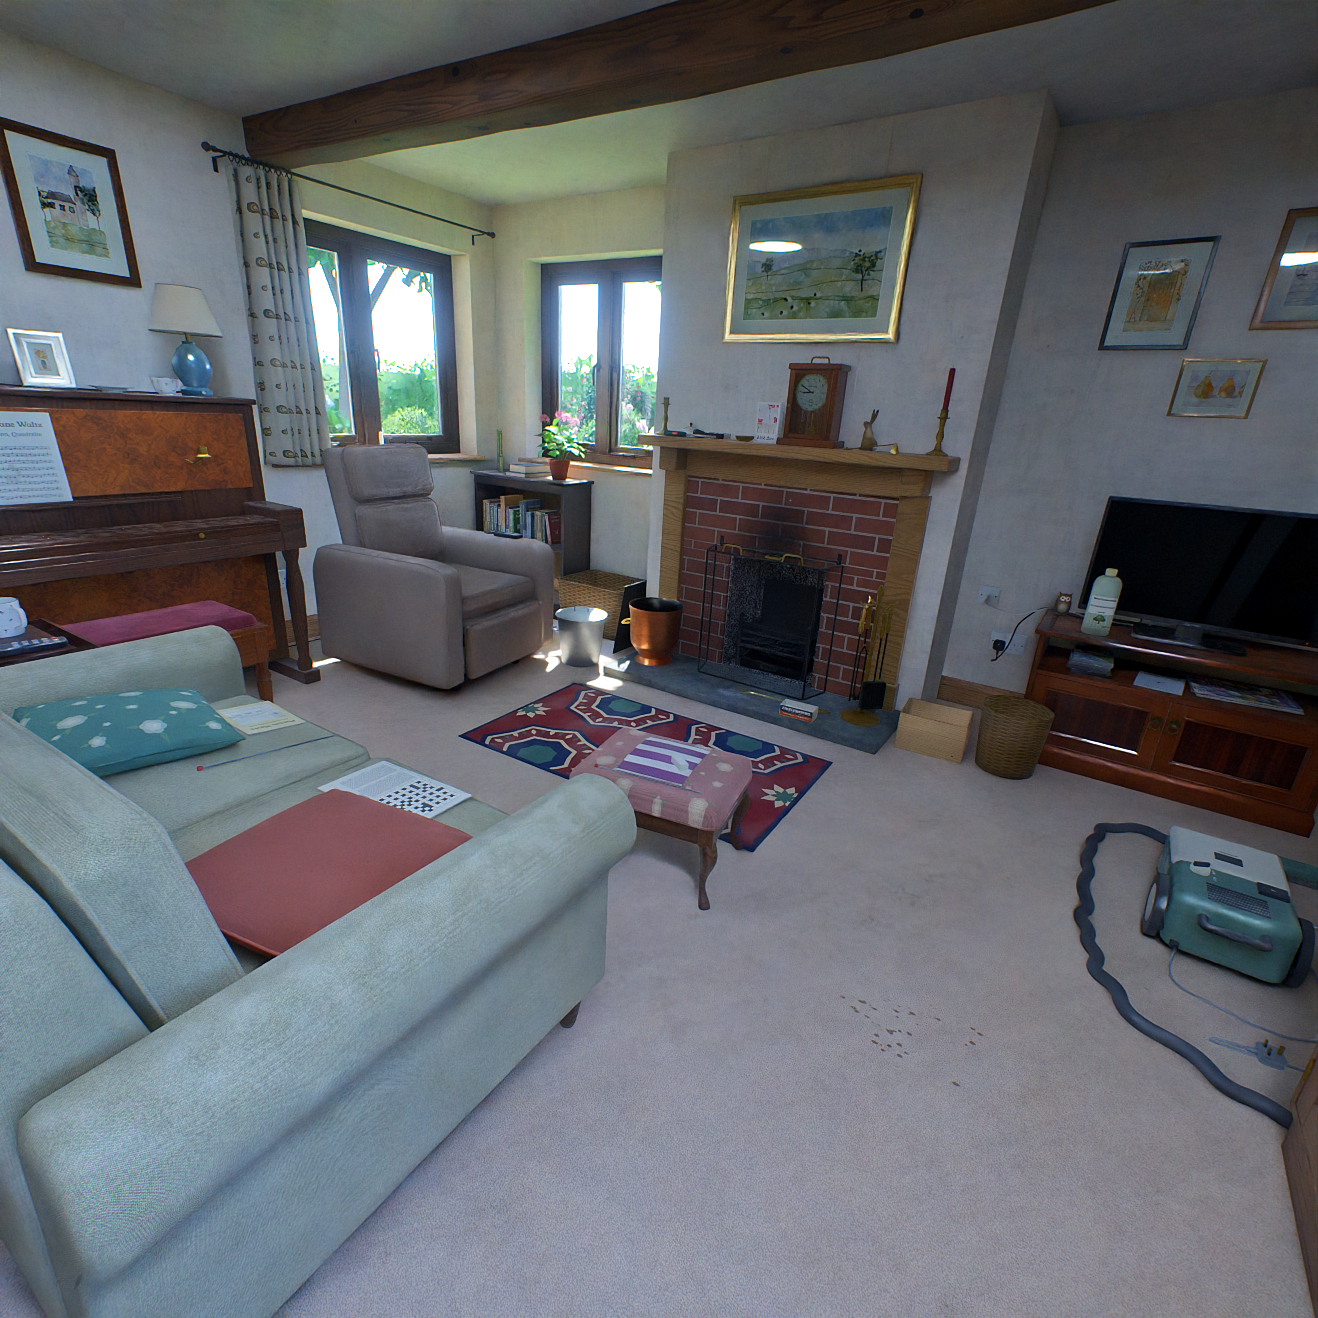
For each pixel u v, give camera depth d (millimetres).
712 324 3258
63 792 868
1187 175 2573
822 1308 1118
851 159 2780
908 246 2724
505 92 2359
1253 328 2564
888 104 2581
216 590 3076
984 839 2358
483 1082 1250
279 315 3250
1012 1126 1415
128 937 837
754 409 3250
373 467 3276
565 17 2115
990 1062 1549
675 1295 1122
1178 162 2577
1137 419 2817
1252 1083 1547
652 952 1795
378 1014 915
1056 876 2190
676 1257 1170
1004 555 3197
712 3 1948
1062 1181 1323
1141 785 2718
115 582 2766
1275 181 2463
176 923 871
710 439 3228
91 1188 685
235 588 3139
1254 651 2627
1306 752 2437
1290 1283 1200
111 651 1889
